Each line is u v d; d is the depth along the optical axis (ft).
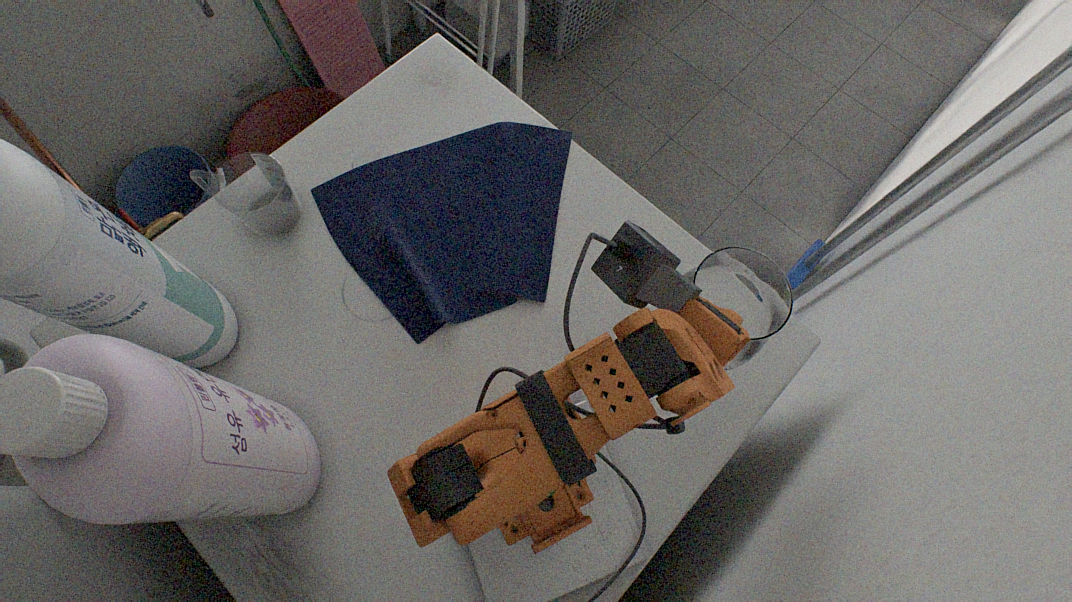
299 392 1.776
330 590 1.580
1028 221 1.769
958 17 6.902
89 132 4.636
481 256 1.933
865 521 1.256
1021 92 2.661
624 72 6.439
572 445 0.959
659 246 1.136
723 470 2.507
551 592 1.550
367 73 6.089
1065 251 1.427
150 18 4.388
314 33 5.405
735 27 6.736
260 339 1.834
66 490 0.884
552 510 1.409
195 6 4.585
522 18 5.089
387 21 6.031
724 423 1.780
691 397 0.944
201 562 2.011
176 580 1.804
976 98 4.544
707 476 1.720
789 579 1.339
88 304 1.238
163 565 1.810
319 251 1.953
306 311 1.873
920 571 0.992
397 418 1.756
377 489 1.679
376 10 6.056
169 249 1.939
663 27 6.702
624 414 0.935
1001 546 0.884
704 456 1.742
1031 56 3.911
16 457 0.906
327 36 5.517
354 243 1.962
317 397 1.772
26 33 3.853
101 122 4.654
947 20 6.878
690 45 6.614
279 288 1.899
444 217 2.008
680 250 1.995
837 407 1.928
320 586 1.582
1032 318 1.316
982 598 0.840
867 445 1.527
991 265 1.749
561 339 1.864
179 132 5.267
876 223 4.024
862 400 1.792
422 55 2.278
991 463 1.052
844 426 1.755
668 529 1.663
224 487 1.118
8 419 0.807
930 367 1.567
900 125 6.283
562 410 0.991
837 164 6.071
